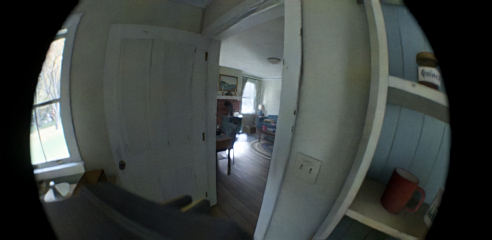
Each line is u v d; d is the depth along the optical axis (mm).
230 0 686
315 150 478
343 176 392
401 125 204
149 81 800
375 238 244
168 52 824
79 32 307
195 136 1217
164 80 885
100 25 430
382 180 262
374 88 185
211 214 1531
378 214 161
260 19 681
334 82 377
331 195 432
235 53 2844
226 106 4900
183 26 944
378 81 139
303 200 539
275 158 622
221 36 1003
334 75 370
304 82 469
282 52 2419
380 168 270
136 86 742
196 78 1058
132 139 819
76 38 311
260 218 766
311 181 498
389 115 235
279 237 676
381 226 135
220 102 4691
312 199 502
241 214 1586
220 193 1962
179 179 1210
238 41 2098
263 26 1459
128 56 621
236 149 3727
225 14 731
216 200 1721
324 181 456
